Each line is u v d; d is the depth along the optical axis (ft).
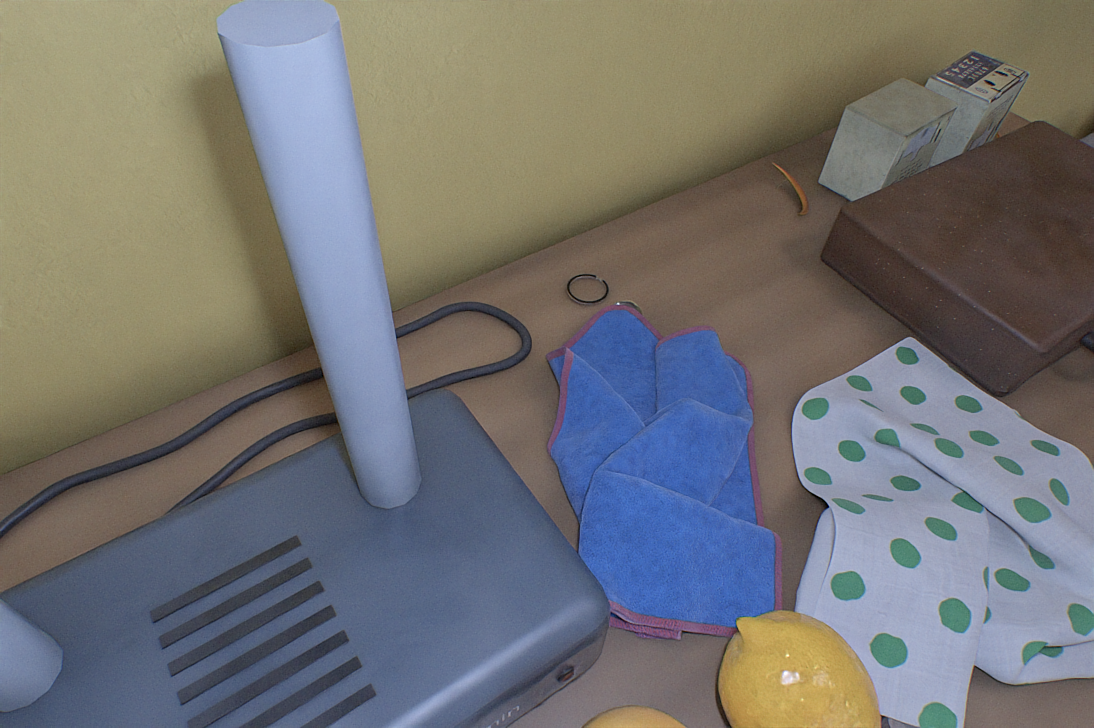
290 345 1.536
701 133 1.869
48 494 1.243
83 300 1.205
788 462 1.365
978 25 2.330
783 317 1.617
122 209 1.143
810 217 1.858
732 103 1.861
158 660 0.885
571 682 1.091
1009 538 1.236
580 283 1.664
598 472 1.201
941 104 1.801
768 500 1.309
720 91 1.801
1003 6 2.342
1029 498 1.207
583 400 1.350
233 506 1.025
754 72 1.829
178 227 1.217
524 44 1.374
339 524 1.013
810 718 0.884
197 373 1.443
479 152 1.485
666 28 1.556
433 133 1.388
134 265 1.216
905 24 2.081
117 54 0.999
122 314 1.263
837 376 1.509
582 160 1.678
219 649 0.895
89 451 1.323
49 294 1.166
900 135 1.712
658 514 1.158
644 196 1.907
